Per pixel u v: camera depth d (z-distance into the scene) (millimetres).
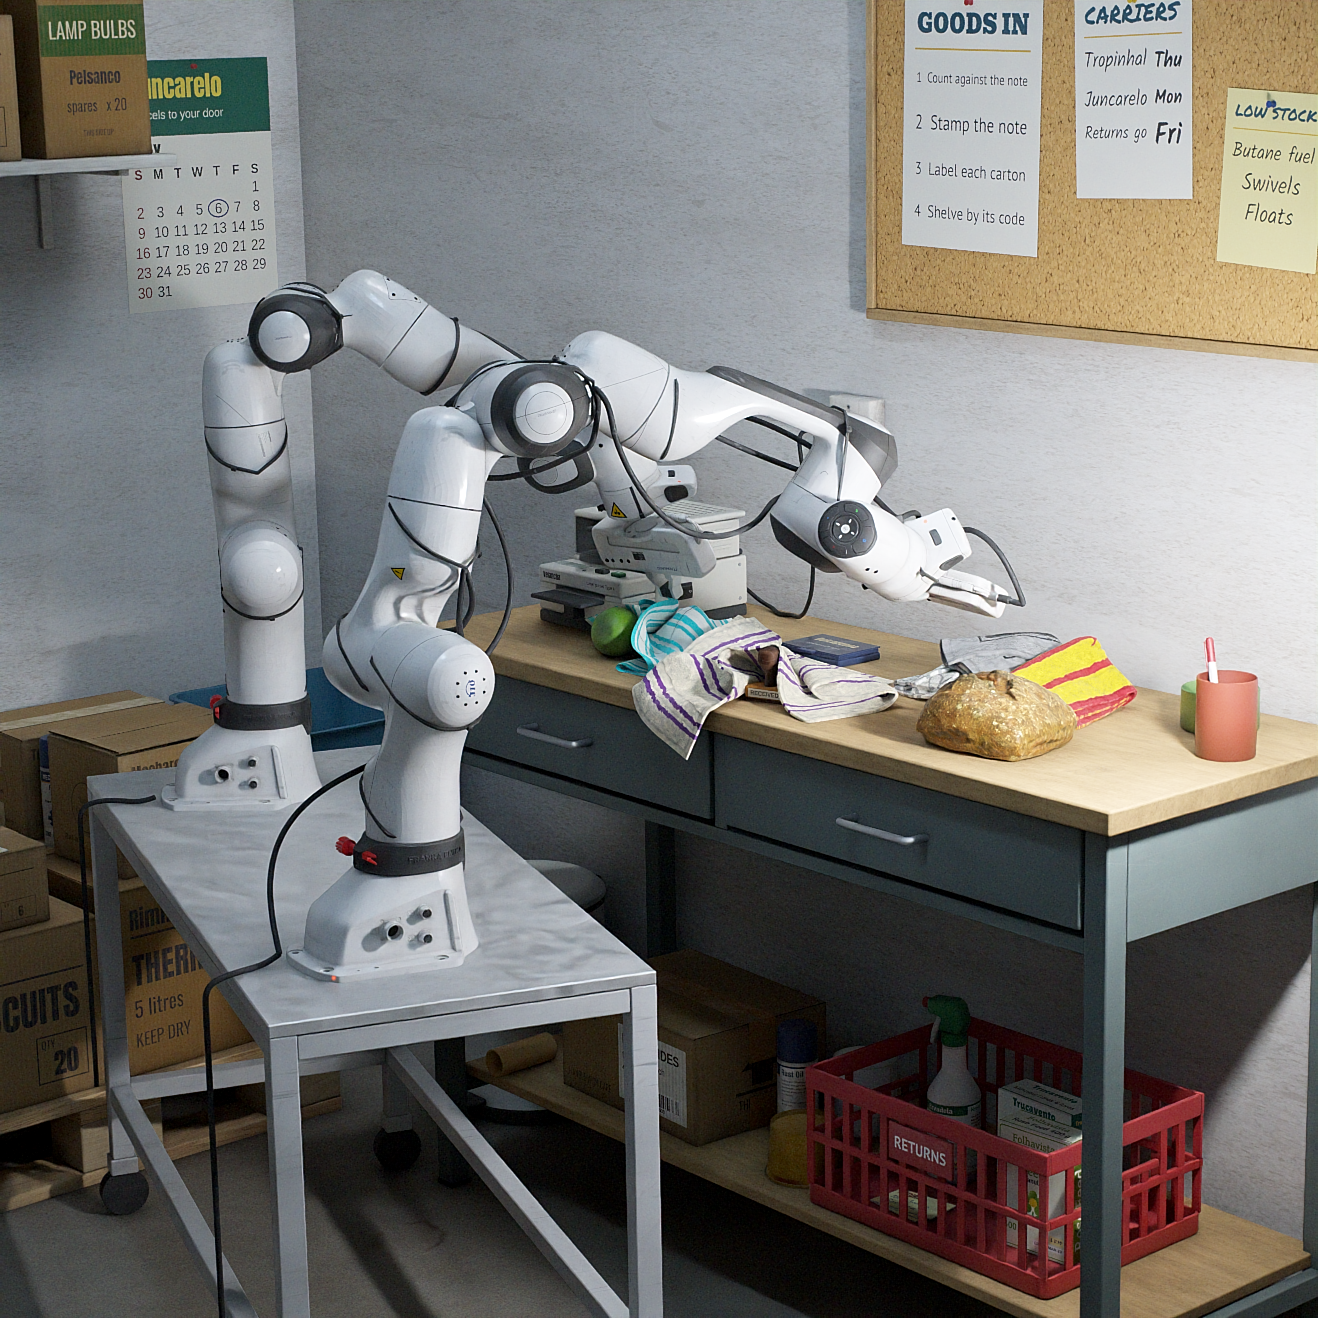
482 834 3883
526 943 3431
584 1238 4228
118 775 4216
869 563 3399
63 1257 4200
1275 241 3539
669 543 3976
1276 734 3560
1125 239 3719
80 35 4529
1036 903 3369
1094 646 3705
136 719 4639
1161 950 3883
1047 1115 3777
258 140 5083
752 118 4239
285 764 4035
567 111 4560
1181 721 3593
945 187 3943
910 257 4015
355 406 5136
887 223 4039
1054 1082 3906
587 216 4562
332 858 3787
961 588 3513
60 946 4374
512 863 3750
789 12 4146
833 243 4151
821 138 4136
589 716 3962
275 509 4035
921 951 4240
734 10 4233
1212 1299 3571
